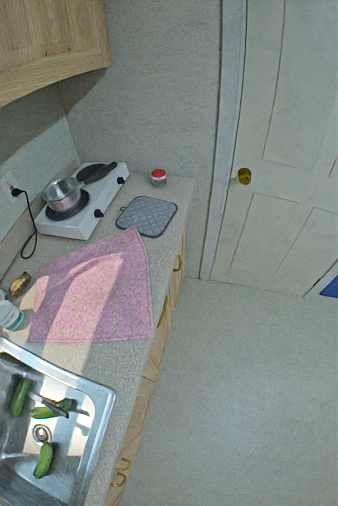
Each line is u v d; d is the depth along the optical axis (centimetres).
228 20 33.5
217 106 63.2
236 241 121.1
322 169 68.5
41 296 59.3
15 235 68.2
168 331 125.9
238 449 93.8
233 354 130.8
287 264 123.7
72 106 72.3
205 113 66.9
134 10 35.0
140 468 90.2
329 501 50.2
